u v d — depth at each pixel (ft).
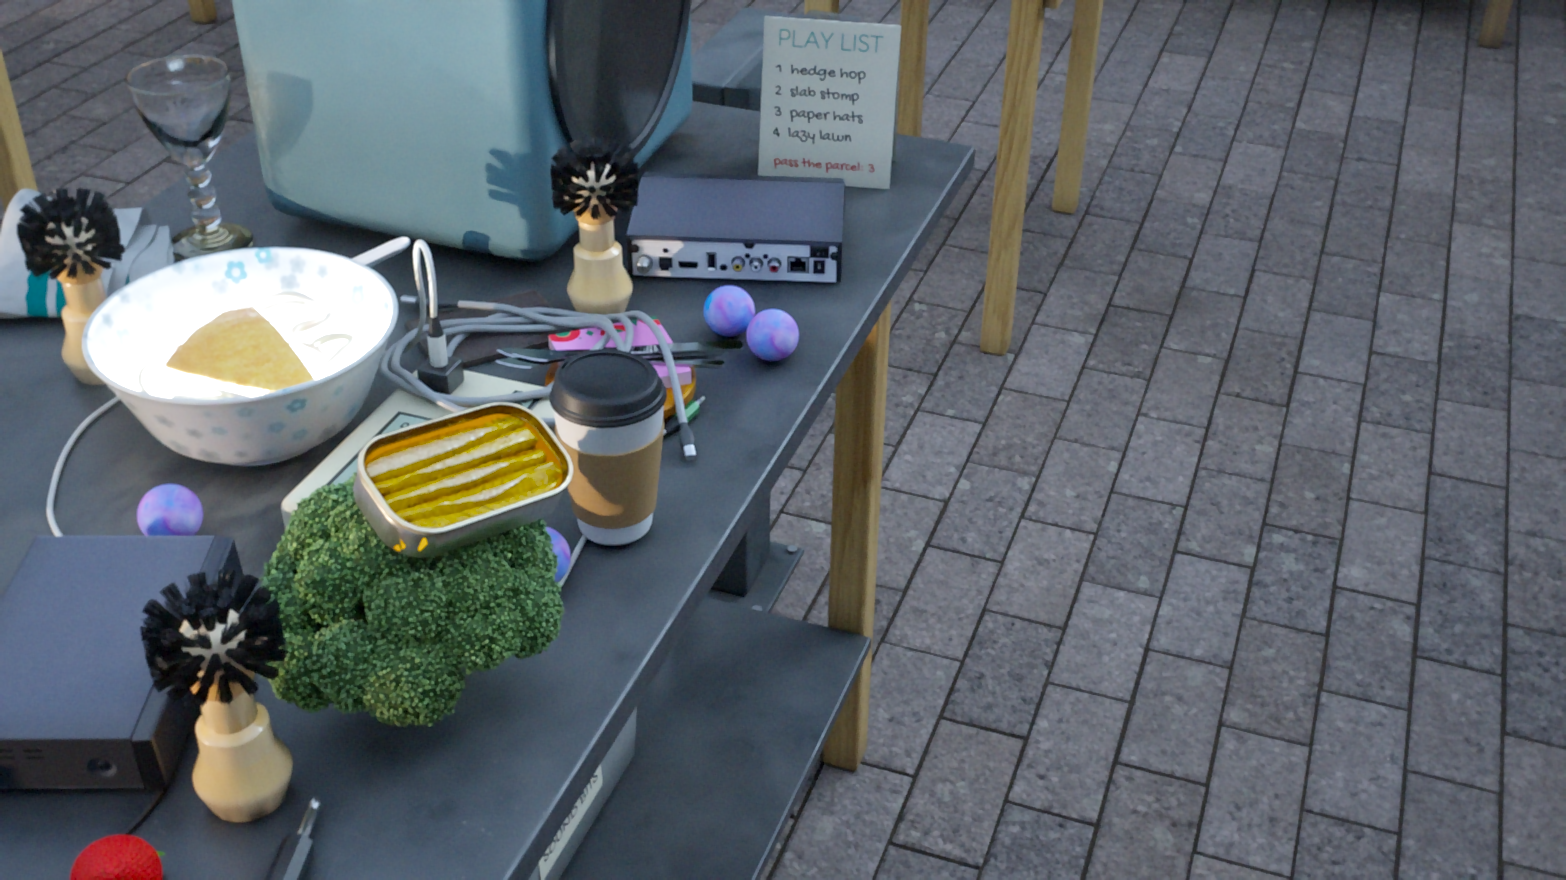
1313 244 9.502
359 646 2.726
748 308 3.957
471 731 2.929
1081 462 7.737
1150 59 11.690
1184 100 11.127
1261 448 7.852
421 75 3.996
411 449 2.765
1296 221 9.745
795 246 4.170
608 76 4.247
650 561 3.317
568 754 2.886
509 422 2.886
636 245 4.183
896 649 6.672
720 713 5.421
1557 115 10.988
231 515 3.421
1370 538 7.302
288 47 4.084
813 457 7.770
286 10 4.029
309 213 4.344
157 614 2.569
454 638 2.747
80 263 3.654
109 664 2.865
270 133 4.242
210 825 2.747
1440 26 12.260
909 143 4.912
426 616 2.716
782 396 3.807
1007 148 7.870
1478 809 6.027
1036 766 6.163
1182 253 9.391
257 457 3.454
